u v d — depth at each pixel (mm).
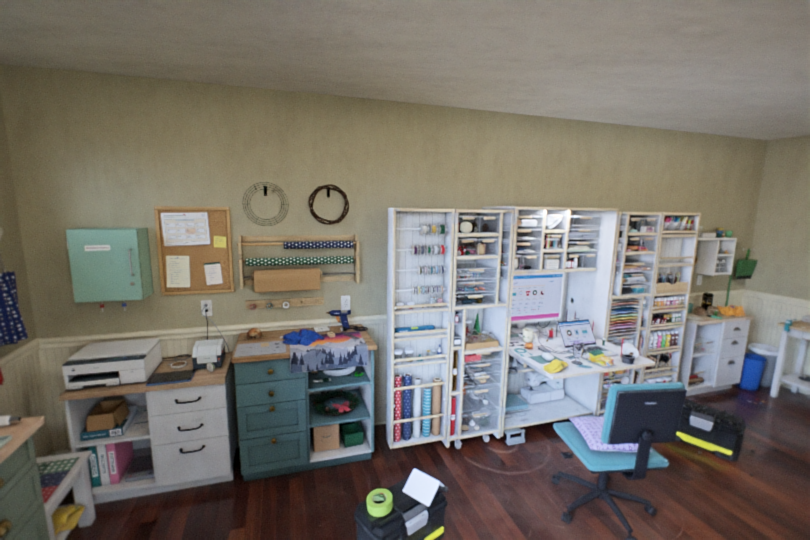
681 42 1799
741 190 4117
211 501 2367
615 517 2284
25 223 2335
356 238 2907
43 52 2013
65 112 2305
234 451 2681
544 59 2038
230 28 1729
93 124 2356
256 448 2471
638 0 1449
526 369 3174
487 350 2854
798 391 3921
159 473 2349
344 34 1779
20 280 2318
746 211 4193
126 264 2340
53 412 2542
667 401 1952
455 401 2874
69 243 2236
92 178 2399
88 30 1756
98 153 2388
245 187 2669
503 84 2456
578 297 3420
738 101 2724
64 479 1939
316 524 2208
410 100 2852
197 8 1555
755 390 3932
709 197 3992
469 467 2720
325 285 2947
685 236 3261
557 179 3407
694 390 3835
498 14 1575
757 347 4181
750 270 4243
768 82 2317
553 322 3573
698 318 3693
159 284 2608
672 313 3428
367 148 2873
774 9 1487
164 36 1816
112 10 1574
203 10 1571
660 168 3735
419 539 2028
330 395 2924
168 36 1816
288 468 2623
